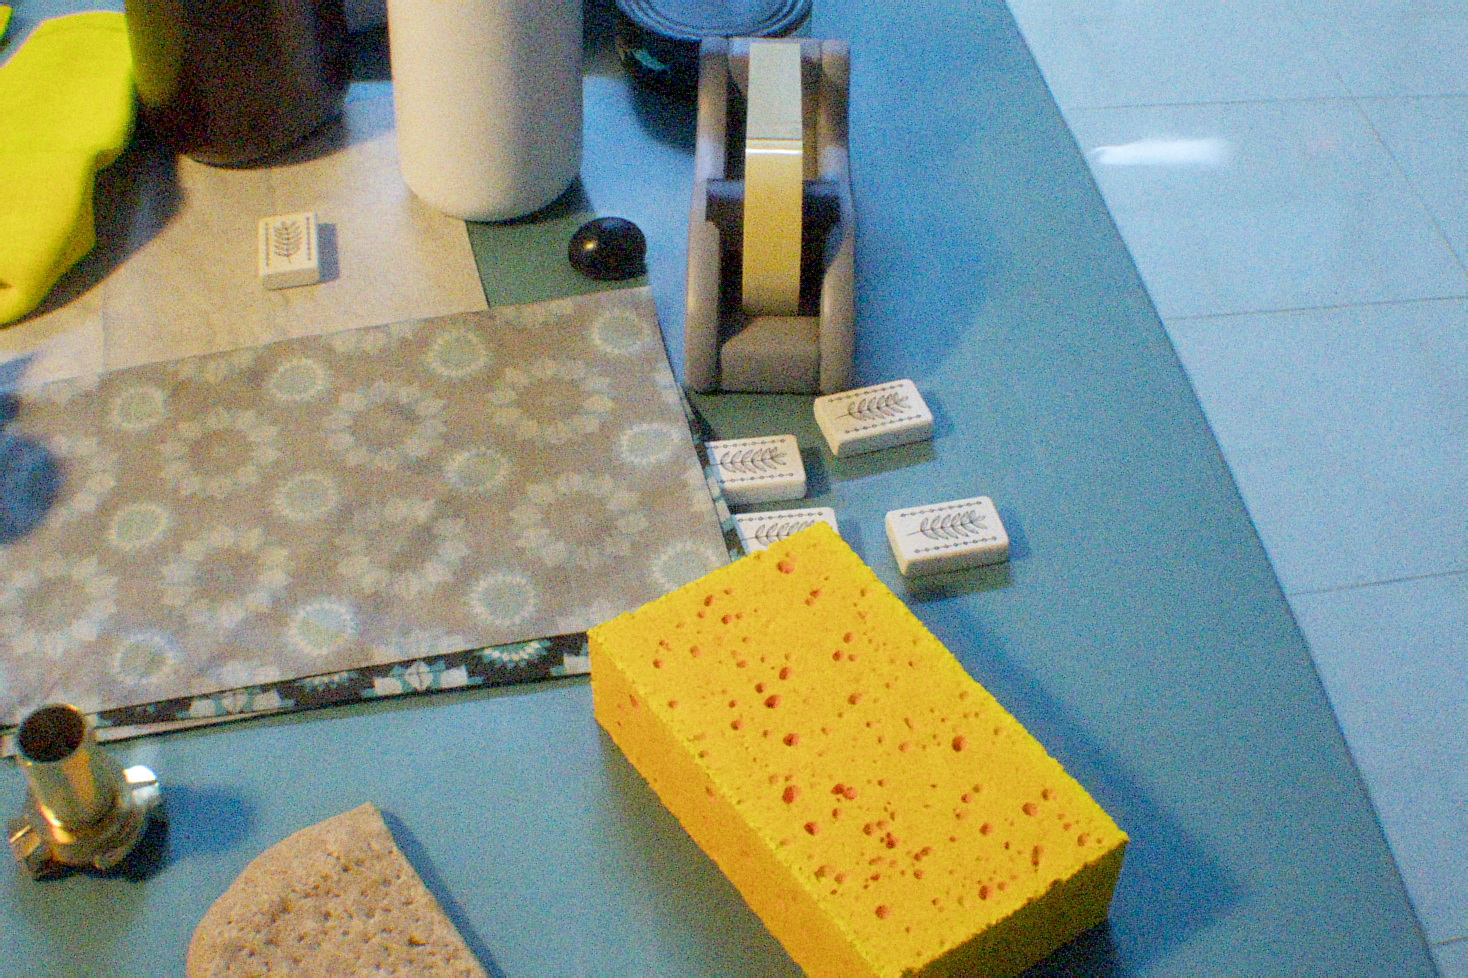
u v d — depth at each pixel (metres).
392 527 0.635
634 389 0.684
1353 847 0.556
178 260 0.740
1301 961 0.528
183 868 0.546
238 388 0.681
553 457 0.660
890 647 0.558
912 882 0.502
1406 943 0.532
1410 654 1.783
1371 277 2.181
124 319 0.714
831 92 0.747
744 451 0.657
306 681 0.592
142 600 0.610
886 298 0.728
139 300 0.722
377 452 0.660
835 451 0.665
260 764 0.573
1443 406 2.028
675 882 0.548
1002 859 0.507
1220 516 0.651
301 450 0.659
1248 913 0.540
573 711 0.591
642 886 0.547
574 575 0.622
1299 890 0.546
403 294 0.725
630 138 0.798
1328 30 2.564
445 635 0.605
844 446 0.664
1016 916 0.499
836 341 0.671
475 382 0.685
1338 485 1.941
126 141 0.759
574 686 0.597
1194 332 2.103
